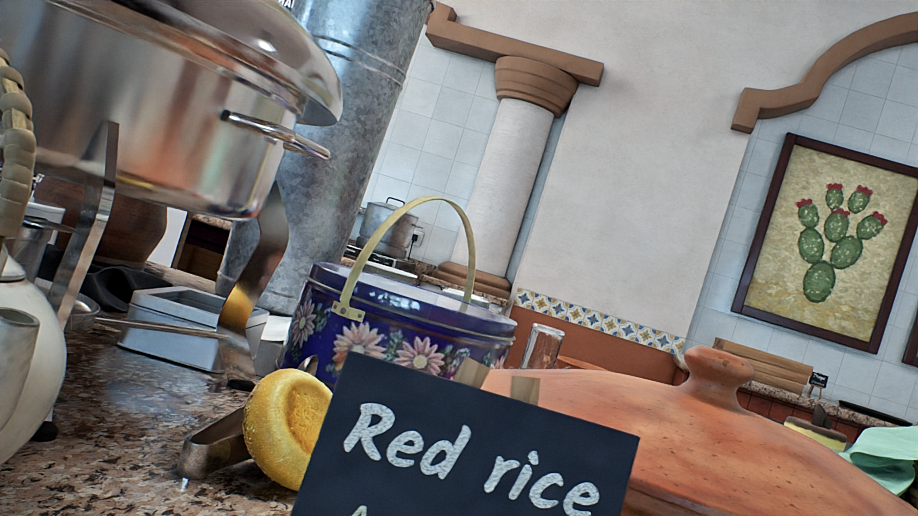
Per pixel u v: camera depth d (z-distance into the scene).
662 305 4.354
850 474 0.431
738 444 0.403
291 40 0.497
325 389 0.490
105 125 0.438
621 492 0.245
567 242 4.414
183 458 0.428
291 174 1.121
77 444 0.430
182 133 0.476
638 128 4.392
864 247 4.333
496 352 0.769
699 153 4.356
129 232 1.108
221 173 0.513
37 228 0.556
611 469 0.246
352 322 0.713
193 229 4.045
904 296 4.328
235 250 1.141
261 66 0.473
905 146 4.347
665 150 4.374
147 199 0.480
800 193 4.374
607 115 4.410
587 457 0.246
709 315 4.427
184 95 0.469
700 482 0.358
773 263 4.378
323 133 1.123
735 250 4.422
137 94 0.448
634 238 4.379
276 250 0.655
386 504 0.237
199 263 4.682
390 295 0.710
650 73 4.393
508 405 0.246
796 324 4.341
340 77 1.120
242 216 0.567
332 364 0.715
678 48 4.382
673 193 4.364
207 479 0.437
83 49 0.424
